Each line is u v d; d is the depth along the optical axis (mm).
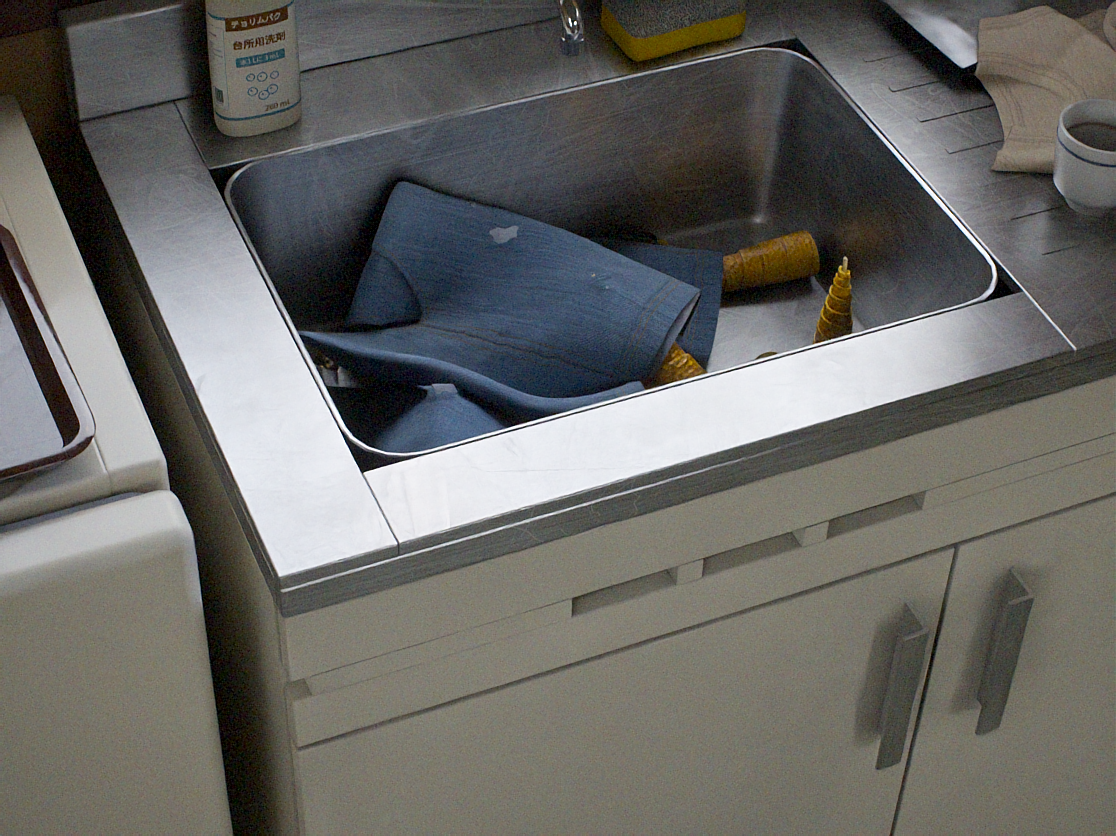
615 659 1564
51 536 1319
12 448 1362
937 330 1554
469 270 1765
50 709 1374
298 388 1490
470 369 1721
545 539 1443
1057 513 1677
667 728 1649
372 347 1709
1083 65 1757
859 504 1562
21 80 1702
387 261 1724
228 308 1549
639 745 1648
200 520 1616
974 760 1872
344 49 1764
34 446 1364
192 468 1587
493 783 1604
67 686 1367
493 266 1764
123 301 1707
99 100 1700
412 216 1723
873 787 1832
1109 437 1635
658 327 1684
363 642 1439
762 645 1628
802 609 1618
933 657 1740
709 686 1635
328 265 1764
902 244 1726
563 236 1756
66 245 1517
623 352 1685
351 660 1446
